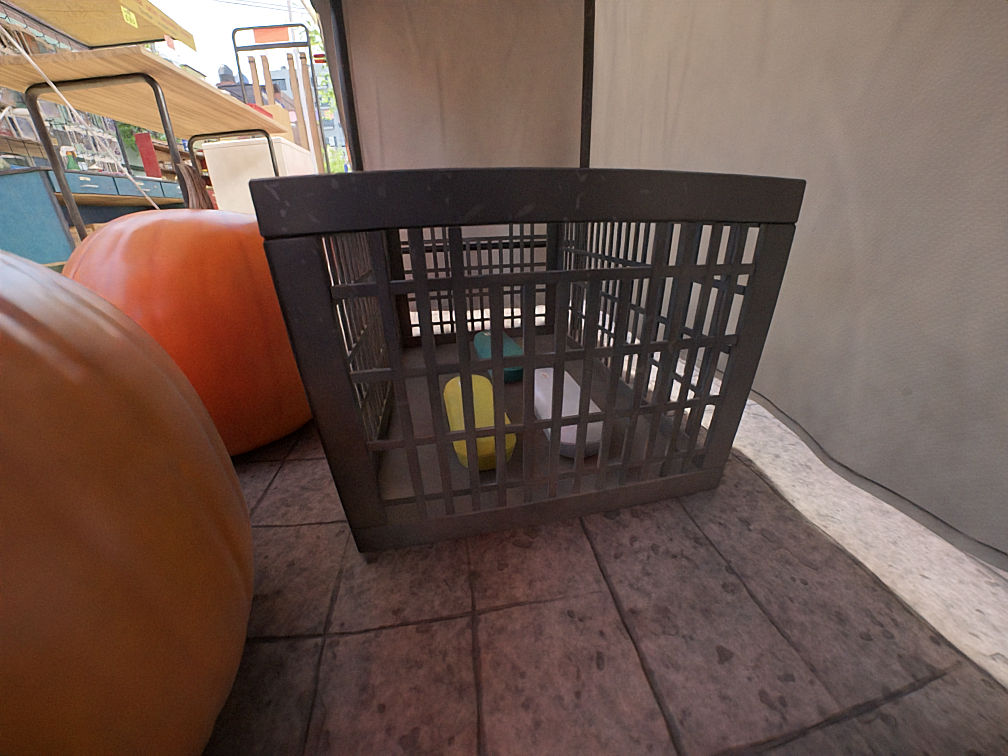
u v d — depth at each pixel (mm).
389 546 275
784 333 340
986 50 161
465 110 658
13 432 75
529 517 290
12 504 71
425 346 211
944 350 199
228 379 313
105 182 2057
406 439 236
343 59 534
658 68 467
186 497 124
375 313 444
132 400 113
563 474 278
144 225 283
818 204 286
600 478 288
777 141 314
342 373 207
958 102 174
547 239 675
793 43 277
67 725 73
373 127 651
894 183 216
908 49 195
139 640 92
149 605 99
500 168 177
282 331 348
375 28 587
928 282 202
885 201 224
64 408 88
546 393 414
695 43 389
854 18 226
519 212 187
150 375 129
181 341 282
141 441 110
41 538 74
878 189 229
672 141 454
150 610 99
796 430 329
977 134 168
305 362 200
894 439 232
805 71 272
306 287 183
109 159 2564
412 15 588
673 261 488
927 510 212
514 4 607
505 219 187
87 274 260
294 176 161
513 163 713
